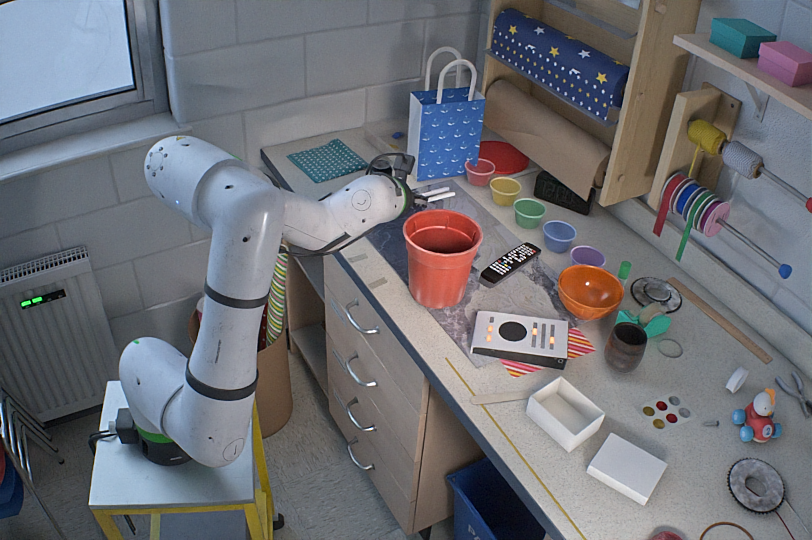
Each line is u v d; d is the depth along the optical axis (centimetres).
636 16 149.3
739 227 142.4
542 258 158.1
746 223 140.2
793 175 125.0
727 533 100.0
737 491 104.9
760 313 138.4
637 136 147.4
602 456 110.7
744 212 140.0
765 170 118.9
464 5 201.6
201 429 106.3
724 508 104.2
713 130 127.2
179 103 174.4
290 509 196.0
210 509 124.2
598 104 145.6
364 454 193.2
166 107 185.7
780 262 134.0
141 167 178.8
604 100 143.7
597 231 168.4
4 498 137.6
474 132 178.5
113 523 126.0
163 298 208.0
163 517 155.7
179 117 177.2
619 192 156.2
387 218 141.8
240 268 96.5
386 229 163.4
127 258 192.8
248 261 96.3
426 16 197.5
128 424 126.8
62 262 172.6
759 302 138.0
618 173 151.6
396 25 194.2
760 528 100.3
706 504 105.0
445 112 171.5
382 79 203.2
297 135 199.6
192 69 170.3
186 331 220.5
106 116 177.2
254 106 186.5
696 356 134.0
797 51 106.9
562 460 112.6
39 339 180.4
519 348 128.1
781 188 129.2
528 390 125.3
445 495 176.5
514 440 115.8
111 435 131.1
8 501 137.8
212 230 103.2
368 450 188.4
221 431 106.9
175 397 111.6
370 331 153.5
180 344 222.8
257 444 162.5
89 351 192.4
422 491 168.3
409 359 142.8
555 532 102.3
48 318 177.9
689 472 110.6
